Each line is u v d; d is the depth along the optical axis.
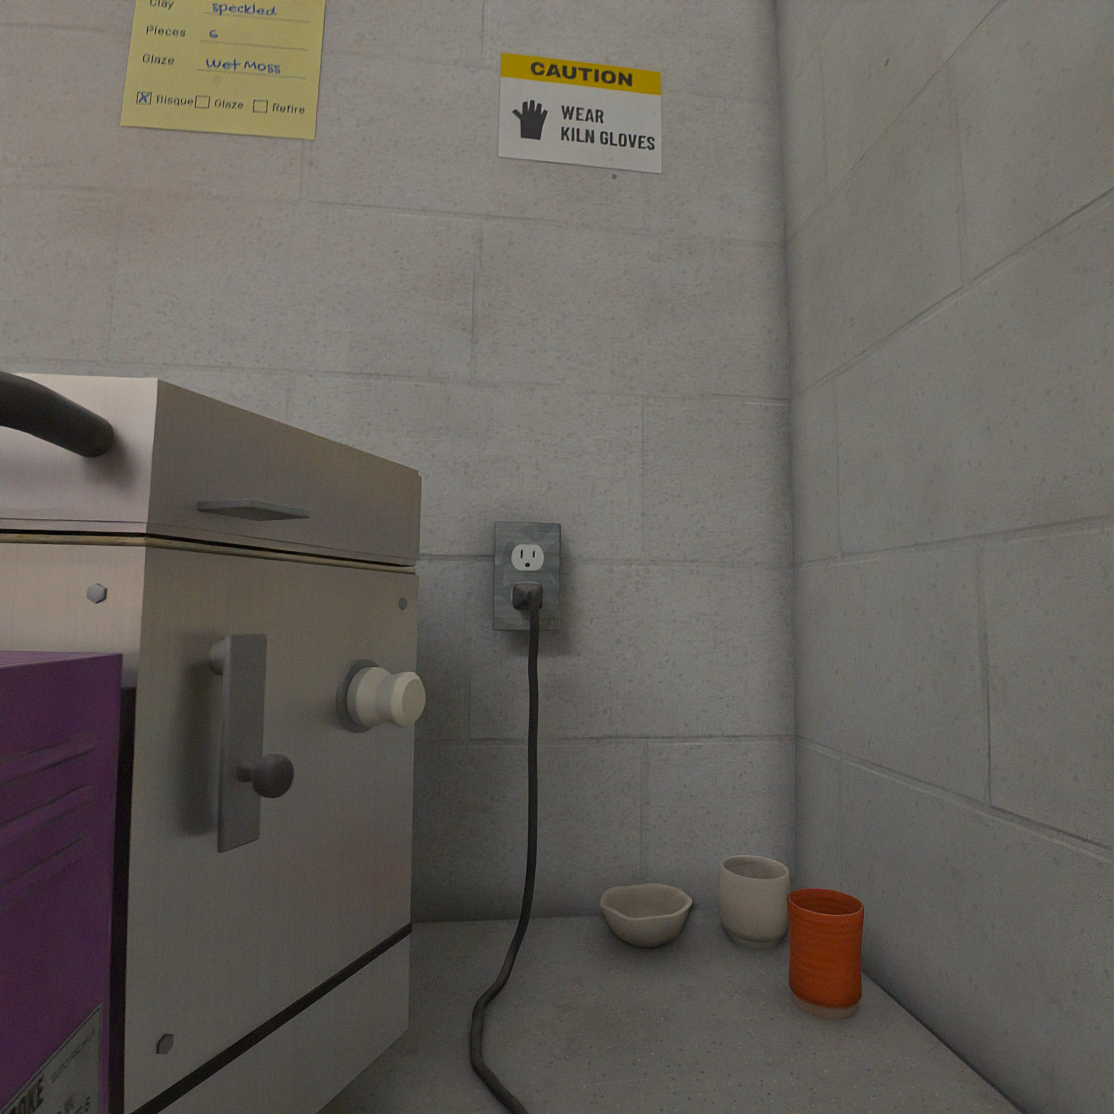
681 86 0.837
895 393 0.614
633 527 0.780
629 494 0.783
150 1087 0.260
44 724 0.198
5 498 0.262
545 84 0.810
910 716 0.581
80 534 0.281
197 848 0.286
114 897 0.255
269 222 0.752
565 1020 0.525
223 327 0.736
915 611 0.579
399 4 0.795
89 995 0.222
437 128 0.788
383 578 0.413
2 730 0.179
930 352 0.566
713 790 0.768
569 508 0.772
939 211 0.555
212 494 0.298
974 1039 0.488
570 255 0.797
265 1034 0.315
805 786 0.758
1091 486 0.412
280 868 0.329
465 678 0.740
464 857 0.724
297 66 0.770
